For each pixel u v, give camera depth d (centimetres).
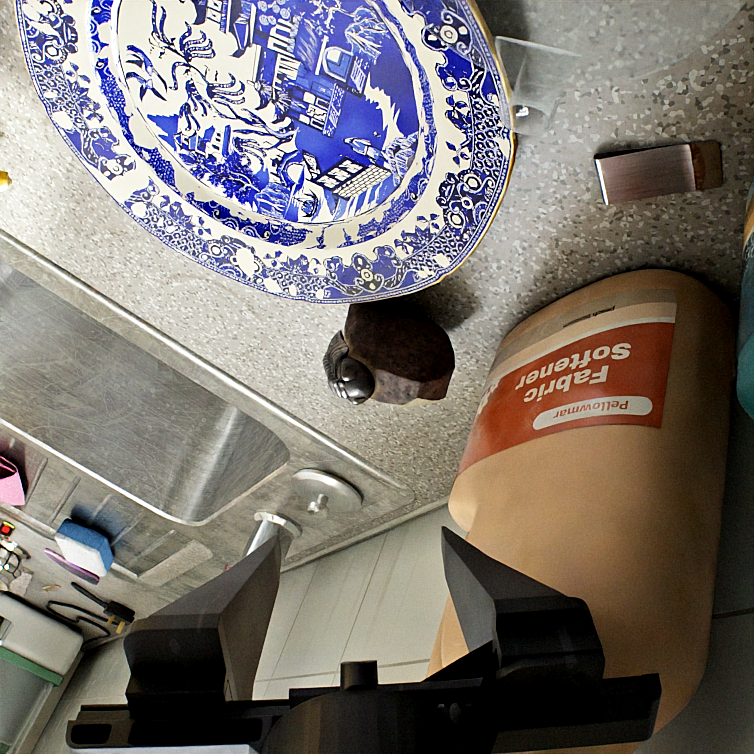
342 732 18.3
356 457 62.4
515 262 40.5
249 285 45.6
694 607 27.8
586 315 37.6
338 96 35.0
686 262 36.7
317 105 35.8
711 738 30.4
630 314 35.6
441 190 36.0
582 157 34.1
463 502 37.4
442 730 19.3
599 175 33.8
